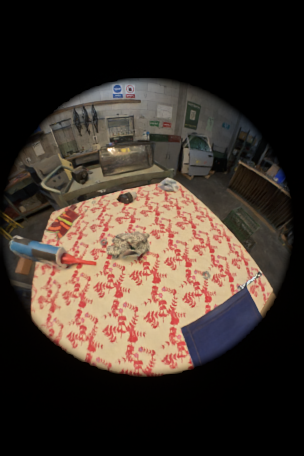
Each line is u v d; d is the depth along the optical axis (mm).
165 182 528
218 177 2827
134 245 265
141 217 410
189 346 141
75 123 1132
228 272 257
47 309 173
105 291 233
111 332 168
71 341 135
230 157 3144
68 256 237
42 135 983
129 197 437
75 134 1314
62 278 241
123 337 162
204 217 415
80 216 416
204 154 2150
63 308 187
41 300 184
